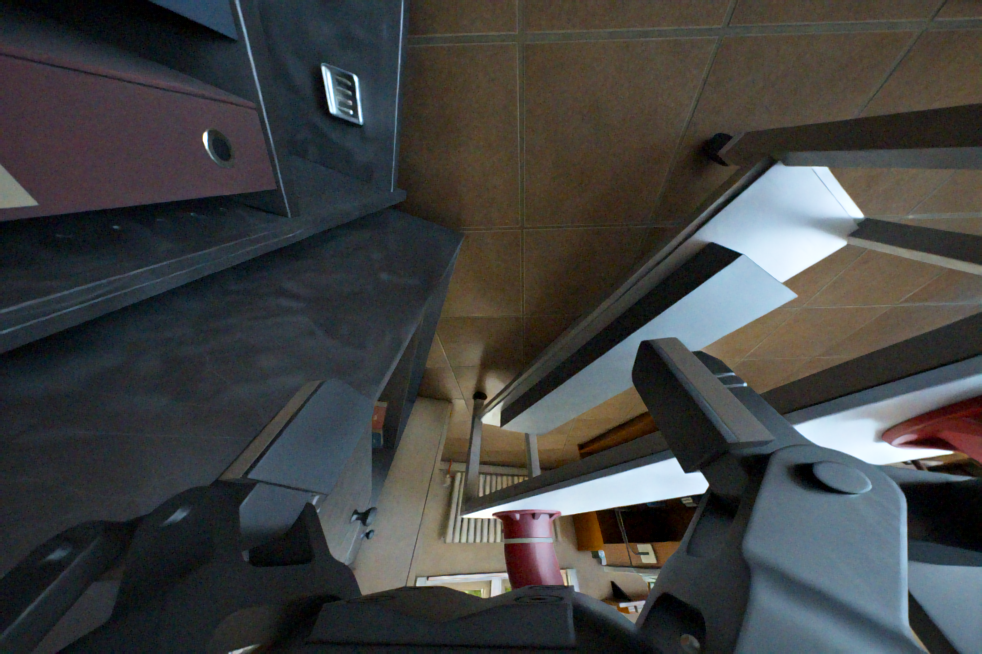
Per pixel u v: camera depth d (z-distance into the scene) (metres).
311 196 0.331
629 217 0.605
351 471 0.204
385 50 0.356
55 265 0.132
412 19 0.373
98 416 0.129
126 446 0.124
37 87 0.106
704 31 0.388
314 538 0.056
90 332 0.157
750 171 0.394
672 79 0.427
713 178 0.544
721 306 0.497
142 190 0.148
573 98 0.443
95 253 0.147
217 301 0.209
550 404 0.821
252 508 0.051
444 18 0.373
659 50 0.402
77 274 0.133
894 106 0.459
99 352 0.150
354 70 0.370
